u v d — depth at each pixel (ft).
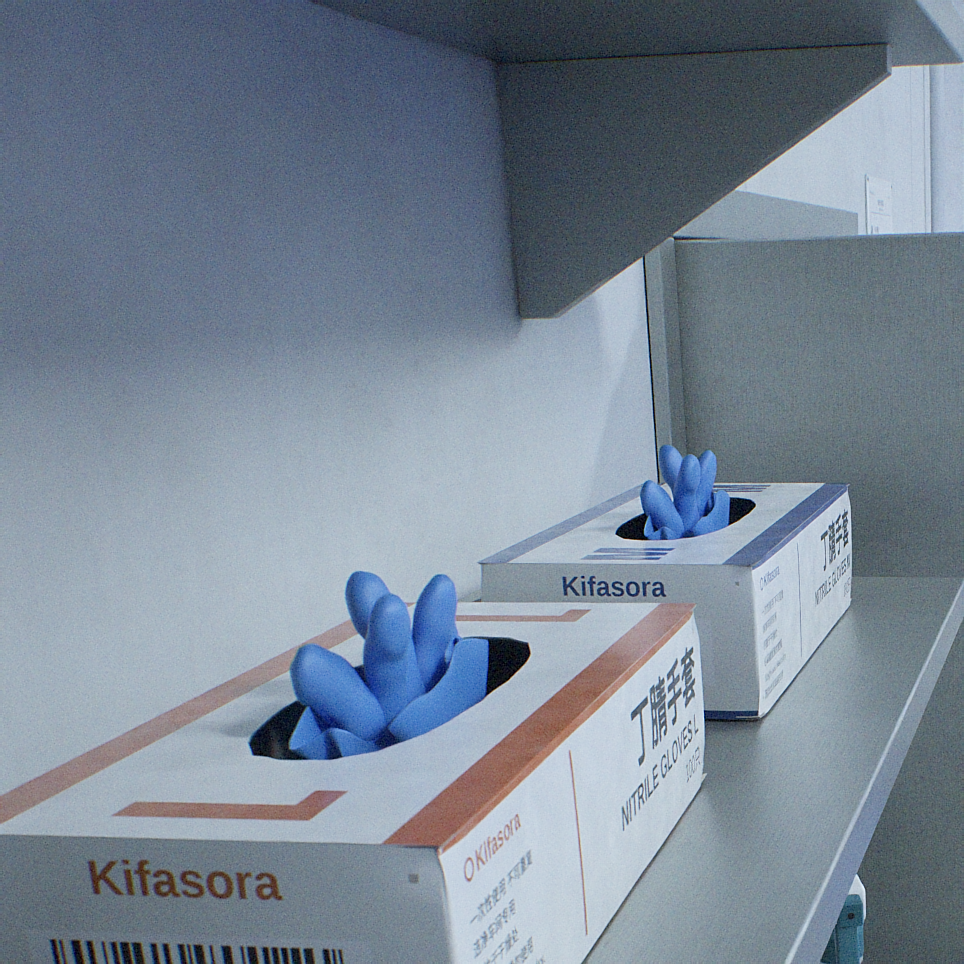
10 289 1.425
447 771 1.180
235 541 1.805
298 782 1.163
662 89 2.475
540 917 1.226
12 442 1.433
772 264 3.424
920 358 3.435
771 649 2.092
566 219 2.566
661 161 2.511
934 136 13.342
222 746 1.258
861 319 3.430
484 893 1.105
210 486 1.751
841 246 3.387
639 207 2.540
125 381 1.595
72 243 1.509
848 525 2.696
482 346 2.501
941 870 3.824
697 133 2.487
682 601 2.007
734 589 1.993
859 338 3.444
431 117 2.293
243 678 1.475
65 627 1.513
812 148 5.187
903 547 3.579
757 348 3.489
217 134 1.747
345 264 2.047
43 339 1.471
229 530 1.792
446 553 2.384
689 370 3.531
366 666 1.327
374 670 1.327
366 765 1.199
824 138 5.396
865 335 3.439
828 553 2.496
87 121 1.526
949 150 12.132
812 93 2.439
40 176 1.461
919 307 3.400
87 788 1.163
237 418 1.802
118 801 1.132
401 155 2.199
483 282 2.498
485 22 2.105
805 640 2.325
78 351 1.521
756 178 4.386
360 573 1.386
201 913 1.067
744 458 3.575
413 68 2.230
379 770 1.186
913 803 3.779
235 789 1.151
